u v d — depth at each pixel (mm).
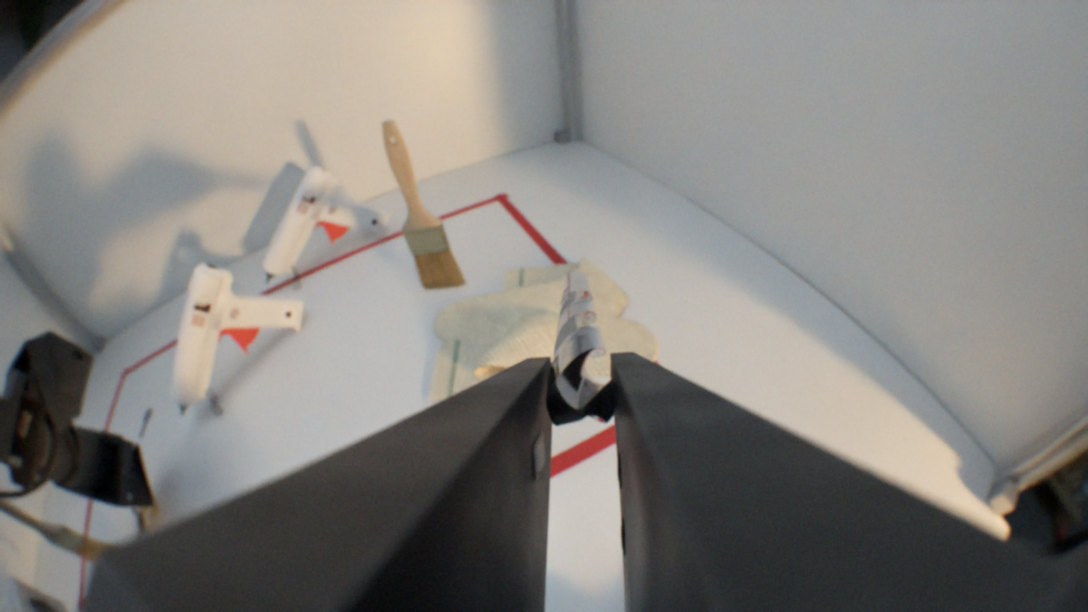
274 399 338
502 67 628
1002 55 90
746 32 320
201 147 416
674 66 453
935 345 253
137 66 248
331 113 527
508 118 712
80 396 123
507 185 647
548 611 197
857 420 268
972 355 209
